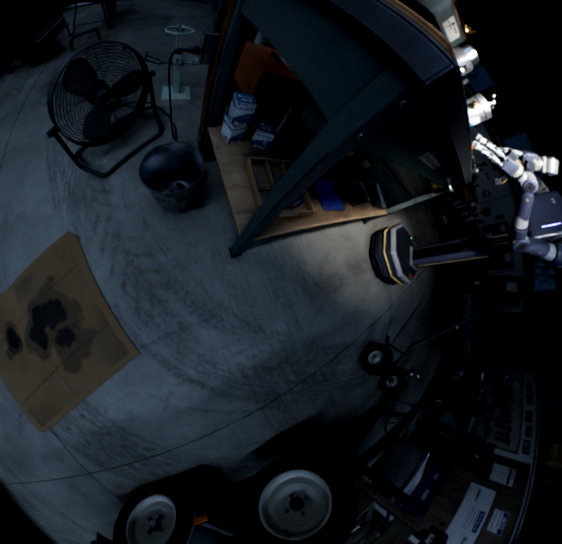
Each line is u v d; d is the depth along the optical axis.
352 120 0.135
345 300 1.125
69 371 0.363
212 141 0.540
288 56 0.140
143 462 0.439
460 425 1.698
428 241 2.238
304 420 0.908
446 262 0.943
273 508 0.359
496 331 1.299
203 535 0.206
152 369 0.575
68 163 0.368
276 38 0.128
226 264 0.780
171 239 0.665
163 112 0.611
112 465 0.344
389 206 1.605
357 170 0.975
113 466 0.344
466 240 0.784
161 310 0.627
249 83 0.571
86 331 0.441
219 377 0.714
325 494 0.387
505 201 2.129
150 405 0.539
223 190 0.791
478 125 1.834
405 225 1.772
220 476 0.610
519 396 1.167
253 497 0.404
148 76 0.323
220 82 0.341
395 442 0.730
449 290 2.059
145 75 0.303
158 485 0.404
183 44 0.591
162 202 0.547
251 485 0.467
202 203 0.738
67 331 0.389
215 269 0.755
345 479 0.412
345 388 1.088
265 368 0.826
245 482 0.667
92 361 0.436
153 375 0.573
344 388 1.084
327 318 1.039
